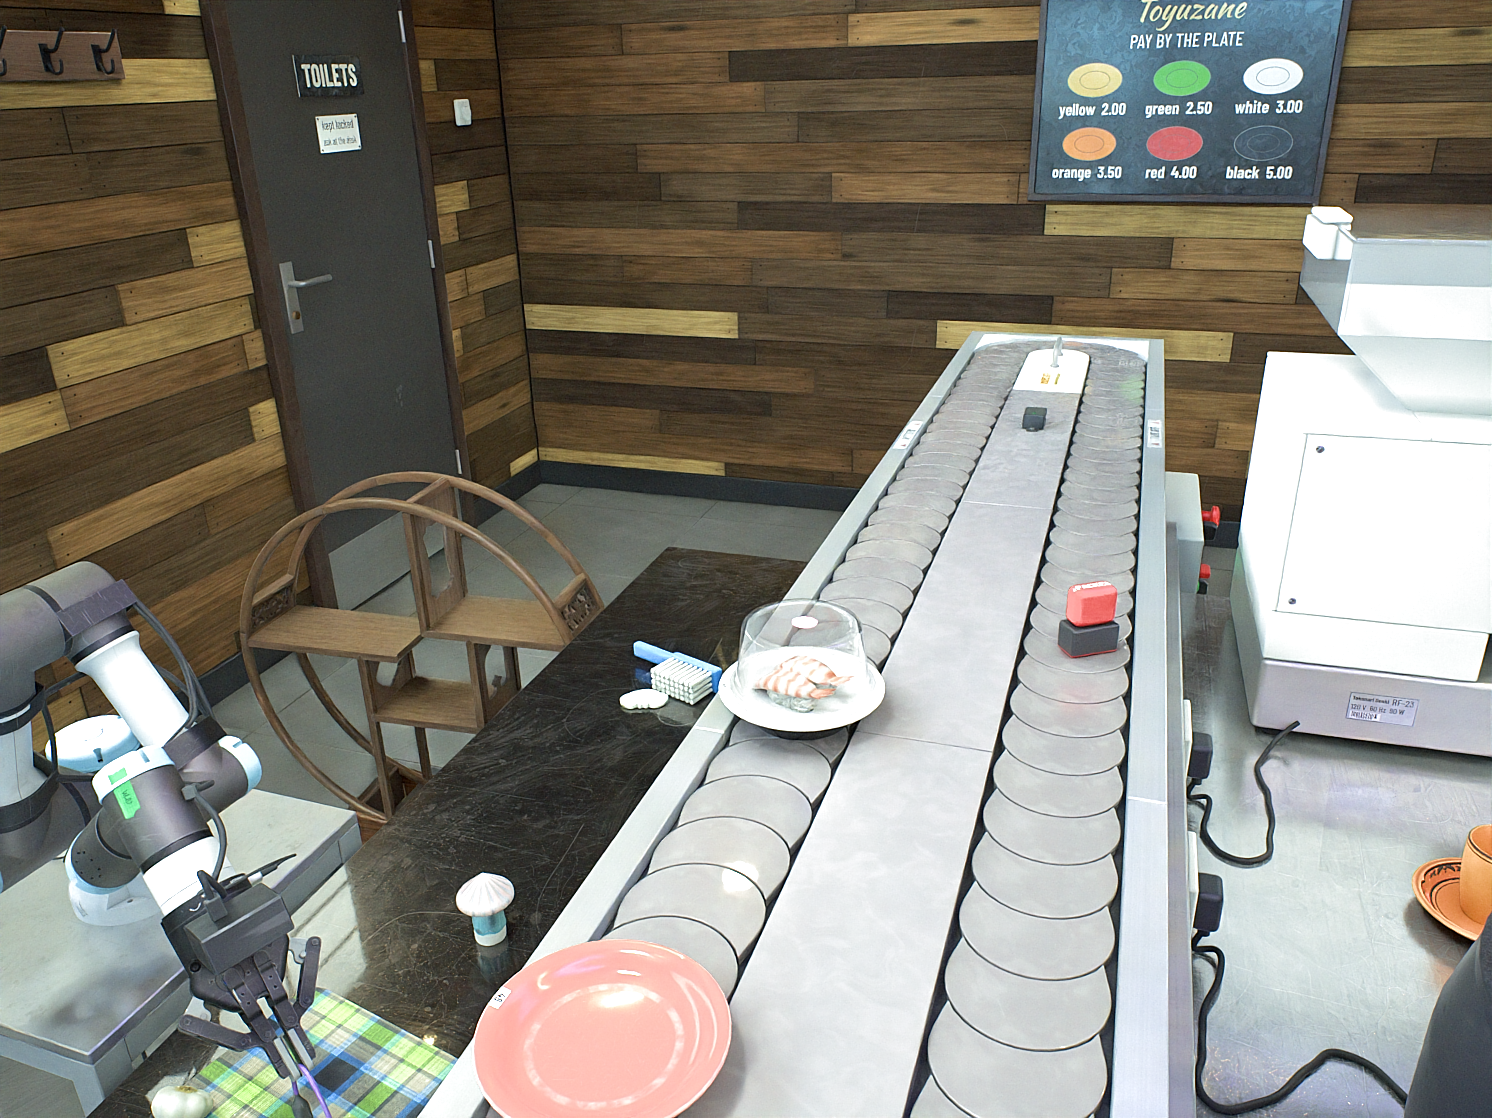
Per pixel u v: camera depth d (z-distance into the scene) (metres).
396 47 3.586
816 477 4.418
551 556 4.087
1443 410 1.203
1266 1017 0.931
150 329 2.831
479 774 1.529
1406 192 3.418
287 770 2.852
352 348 3.540
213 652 3.149
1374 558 1.196
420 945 1.228
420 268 3.831
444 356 4.012
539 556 4.090
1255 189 3.529
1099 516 1.460
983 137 3.747
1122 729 1.002
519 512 2.291
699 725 1.009
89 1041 1.084
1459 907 1.033
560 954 0.712
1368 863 1.106
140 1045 1.132
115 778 0.957
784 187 4.026
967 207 3.848
